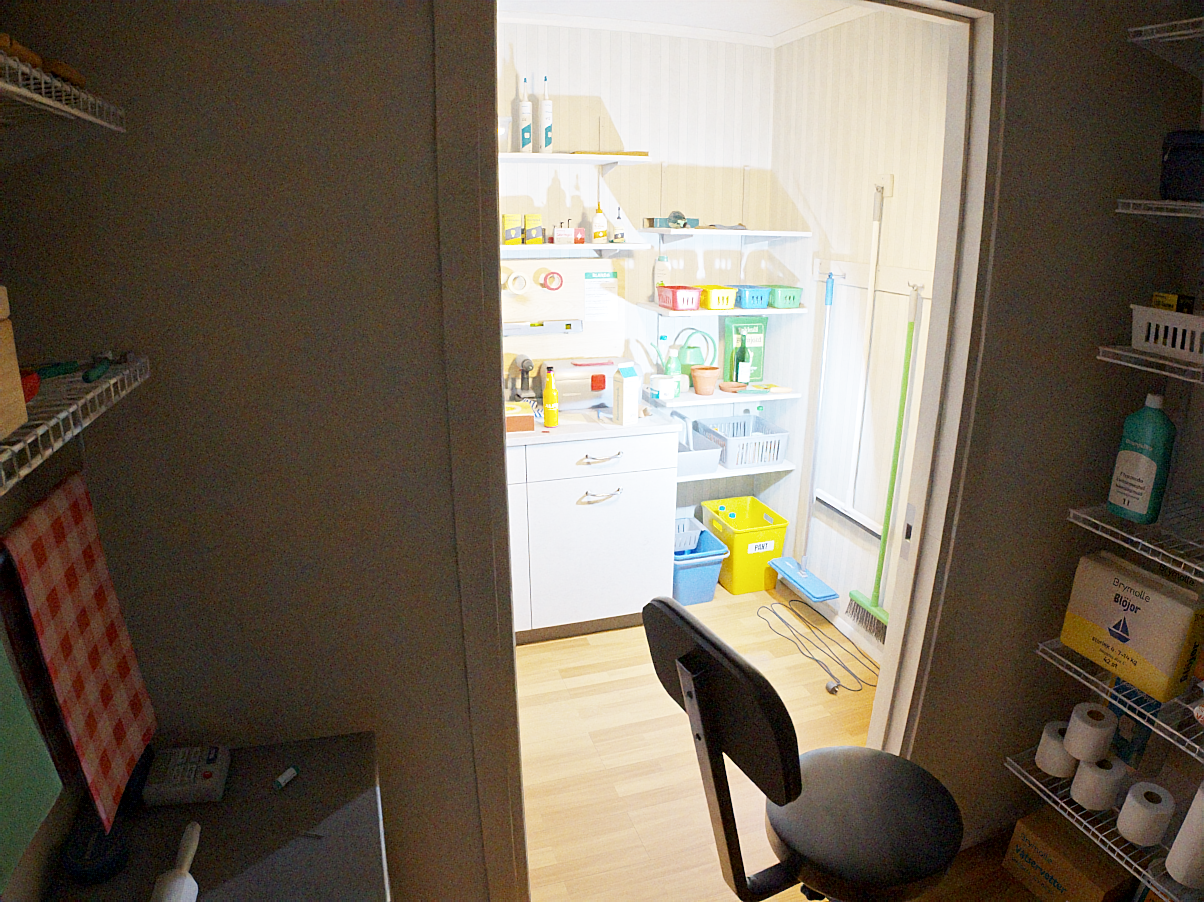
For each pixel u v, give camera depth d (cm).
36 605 62.6
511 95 283.3
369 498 109.5
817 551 321.8
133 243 89.1
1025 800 194.1
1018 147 126.1
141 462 97.4
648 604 92.3
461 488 112.4
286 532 107.0
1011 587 161.6
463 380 107.6
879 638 272.7
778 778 74.8
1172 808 135.2
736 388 318.7
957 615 156.3
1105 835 168.1
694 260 328.0
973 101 126.5
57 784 57.8
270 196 93.1
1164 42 132.2
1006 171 126.7
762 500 365.5
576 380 299.1
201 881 83.7
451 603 118.8
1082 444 155.9
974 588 157.3
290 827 94.5
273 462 103.5
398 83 93.9
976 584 157.1
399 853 130.5
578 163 294.4
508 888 139.7
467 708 125.5
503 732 127.9
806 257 308.0
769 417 351.7
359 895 84.4
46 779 56.2
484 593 118.7
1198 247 148.1
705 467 318.1
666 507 293.6
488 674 123.4
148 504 99.3
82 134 76.0
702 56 301.4
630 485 285.7
